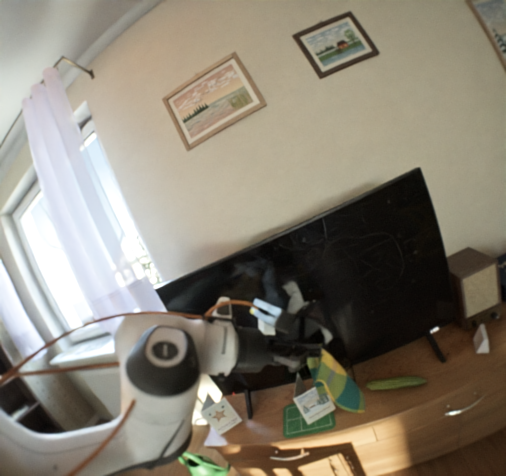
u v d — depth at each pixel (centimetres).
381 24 61.1
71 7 59.6
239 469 61.2
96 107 95.1
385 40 62.5
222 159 86.7
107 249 76.0
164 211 96.6
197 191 91.5
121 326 26.1
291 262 59.9
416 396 42.8
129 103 90.8
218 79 80.0
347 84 70.4
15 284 145.4
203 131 85.5
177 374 18.9
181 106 85.4
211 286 66.7
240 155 84.9
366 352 59.8
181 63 82.2
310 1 65.3
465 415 38.3
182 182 92.2
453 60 56.6
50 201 77.8
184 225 95.7
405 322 55.3
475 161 62.8
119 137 95.1
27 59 68.5
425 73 61.4
